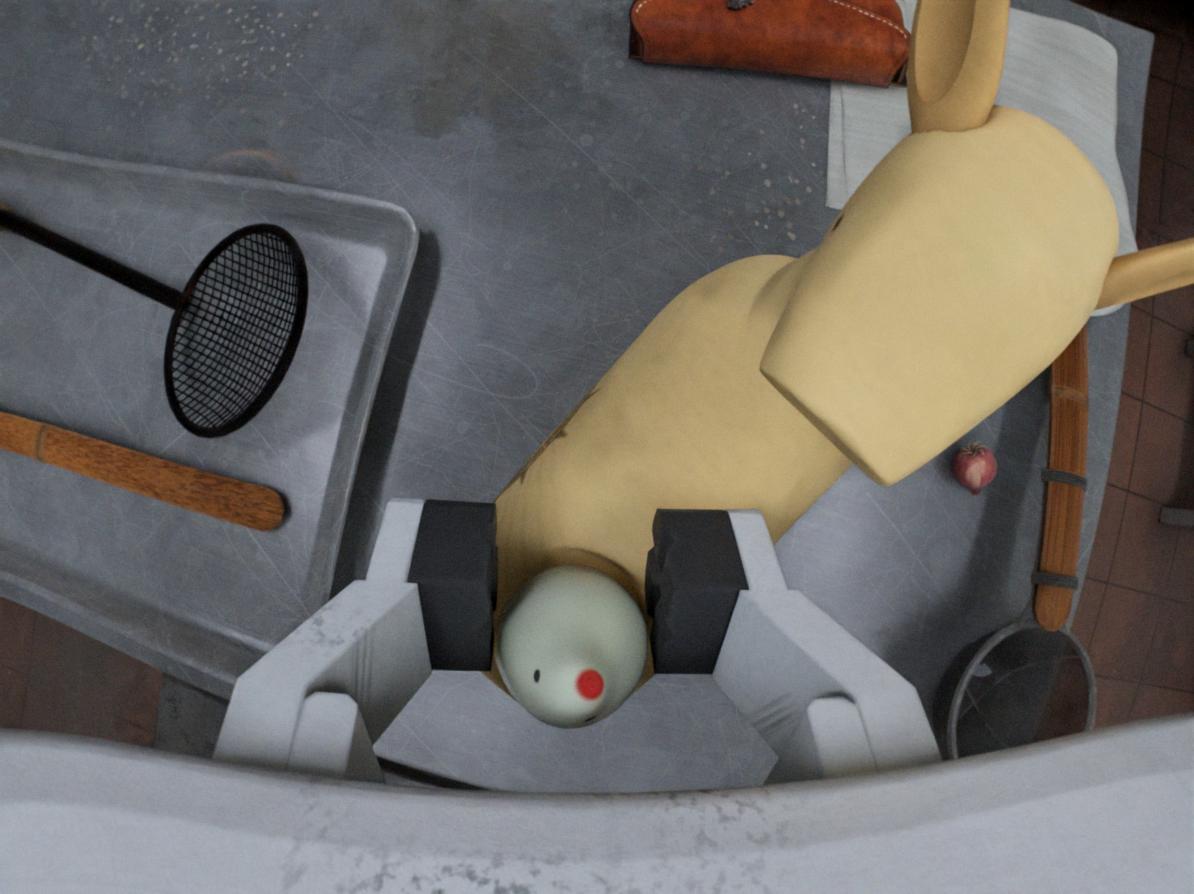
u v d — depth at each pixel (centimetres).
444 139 34.9
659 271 35.2
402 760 34.6
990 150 5.2
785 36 31.9
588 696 7.1
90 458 32.1
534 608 8.4
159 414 34.2
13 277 33.9
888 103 35.3
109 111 34.2
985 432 35.7
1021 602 35.7
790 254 35.4
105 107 34.2
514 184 35.0
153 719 112.1
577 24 35.1
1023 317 5.4
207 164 34.4
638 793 5.2
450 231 34.9
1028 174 5.1
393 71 34.8
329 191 32.2
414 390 34.8
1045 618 30.0
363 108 34.8
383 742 34.6
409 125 34.9
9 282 33.9
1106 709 117.8
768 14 31.5
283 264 32.1
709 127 35.3
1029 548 35.7
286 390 34.5
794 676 7.6
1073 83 35.1
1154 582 118.3
